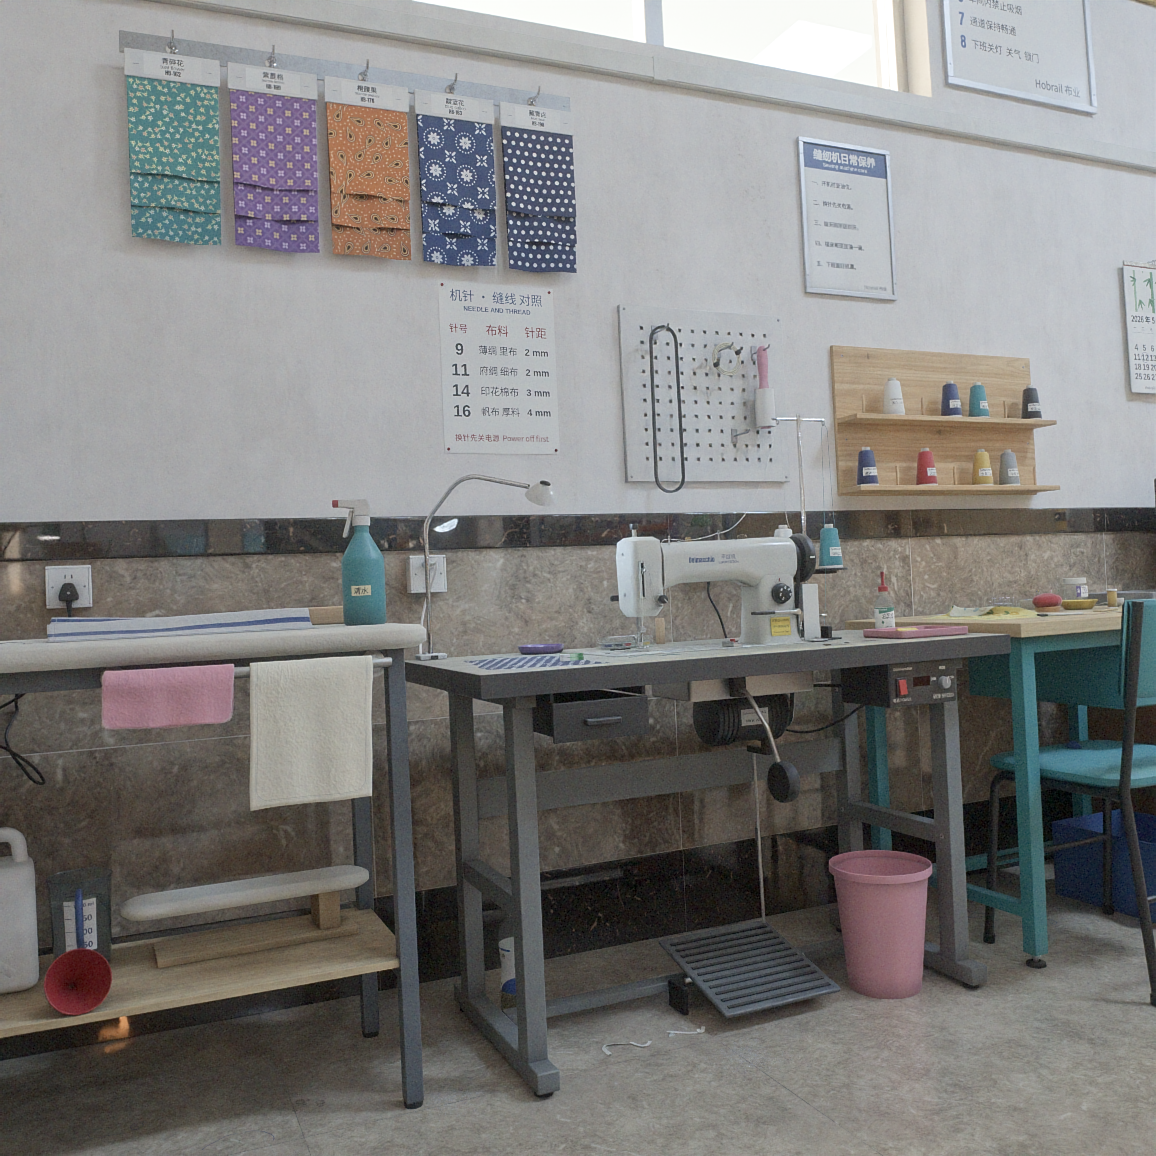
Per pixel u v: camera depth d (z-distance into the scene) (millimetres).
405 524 2472
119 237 2274
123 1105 1896
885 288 3094
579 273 2709
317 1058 2067
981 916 2741
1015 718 2391
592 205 2731
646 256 2789
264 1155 1705
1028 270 3337
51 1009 1674
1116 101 3534
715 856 2773
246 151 2349
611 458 2725
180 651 1684
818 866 2901
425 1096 1890
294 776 1703
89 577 2170
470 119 2567
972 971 2248
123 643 1655
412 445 2517
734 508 2866
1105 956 2410
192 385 2323
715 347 2793
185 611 2281
